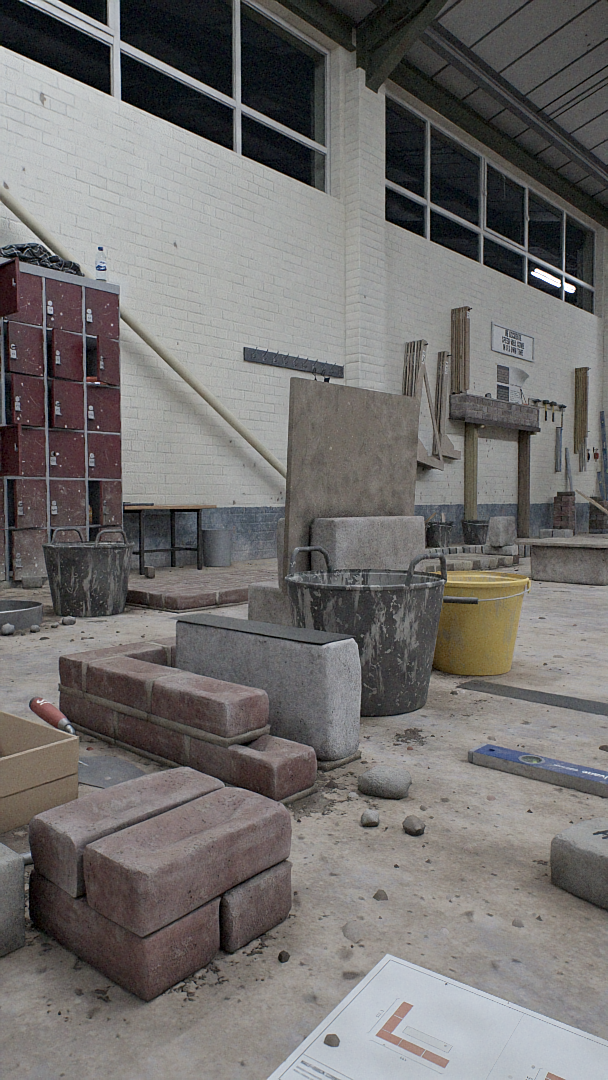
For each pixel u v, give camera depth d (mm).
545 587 4050
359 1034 666
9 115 4450
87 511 4432
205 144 5538
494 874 951
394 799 1191
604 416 11107
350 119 6638
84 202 4829
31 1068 629
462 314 7974
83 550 3014
